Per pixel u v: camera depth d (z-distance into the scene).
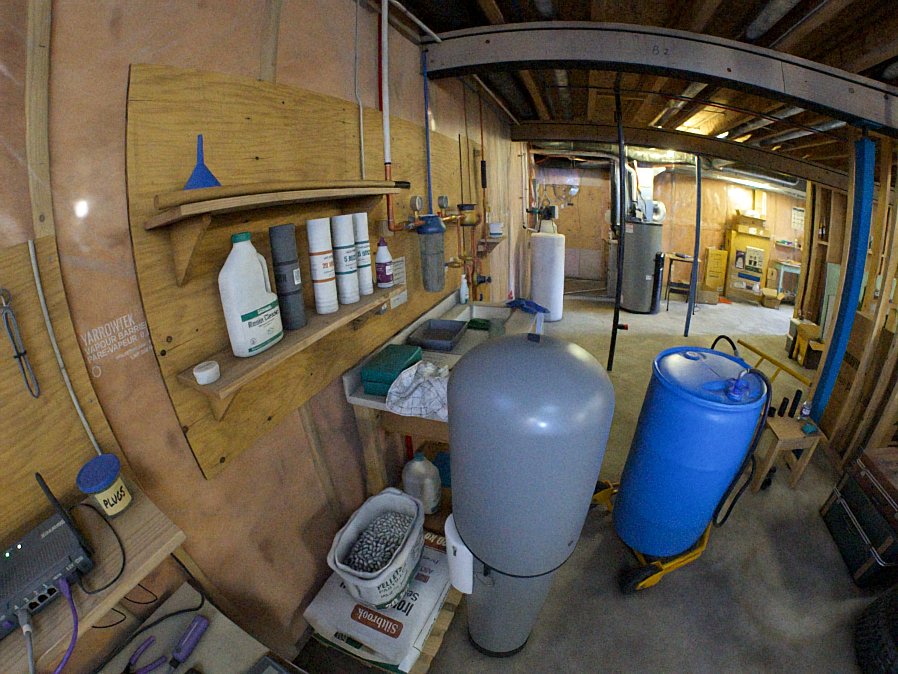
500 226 2.733
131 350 0.494
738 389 0.911
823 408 1.268
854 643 0.412
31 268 0.269
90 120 0.318
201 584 0.594
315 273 0.886
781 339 3.386
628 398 2.605
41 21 0.157
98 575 0.224
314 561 1.057
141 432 0.513
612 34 1.116
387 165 1.152
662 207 4.710
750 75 0.916
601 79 2.384
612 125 3.158
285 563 0.911
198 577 0.591
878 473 0.712
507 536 0.585
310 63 0.820
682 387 1.026
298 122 0.828
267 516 0.876
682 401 1.001
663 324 4.118
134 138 0.405
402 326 1.592
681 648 0.771
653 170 4.829
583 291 5.649
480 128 2.563
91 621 0.171
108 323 0.446
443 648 0.982
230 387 0.558
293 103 0.788
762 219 4.510
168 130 0.472
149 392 0.547
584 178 5.909
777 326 3.834
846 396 1.390
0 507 0.193
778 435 1.280
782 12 0.542
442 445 1.917
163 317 0.556
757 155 2.576
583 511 0.591
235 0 0.487
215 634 0.421
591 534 1.471
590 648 0.899
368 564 0.947
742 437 0.894
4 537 0.186
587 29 1.149
